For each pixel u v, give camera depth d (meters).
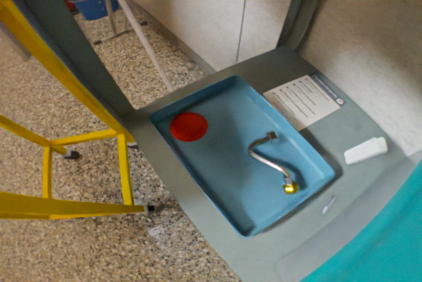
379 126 0.386
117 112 0.353
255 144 0.331
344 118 0.369
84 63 0.226
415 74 0.253
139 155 0.852
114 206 0.457
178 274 0.650
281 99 0.384
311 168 0.325
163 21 1.074
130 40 1.168
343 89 0.421
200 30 0.804
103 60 1.097
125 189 0.596
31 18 0.125
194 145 0.342
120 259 0.667
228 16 0.592
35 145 0.866
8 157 0.834
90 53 0.219
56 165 0.825
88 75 0.246
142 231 0.720
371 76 0.337
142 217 0.743
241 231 0.283
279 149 0.339
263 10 0.459
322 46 0.395
